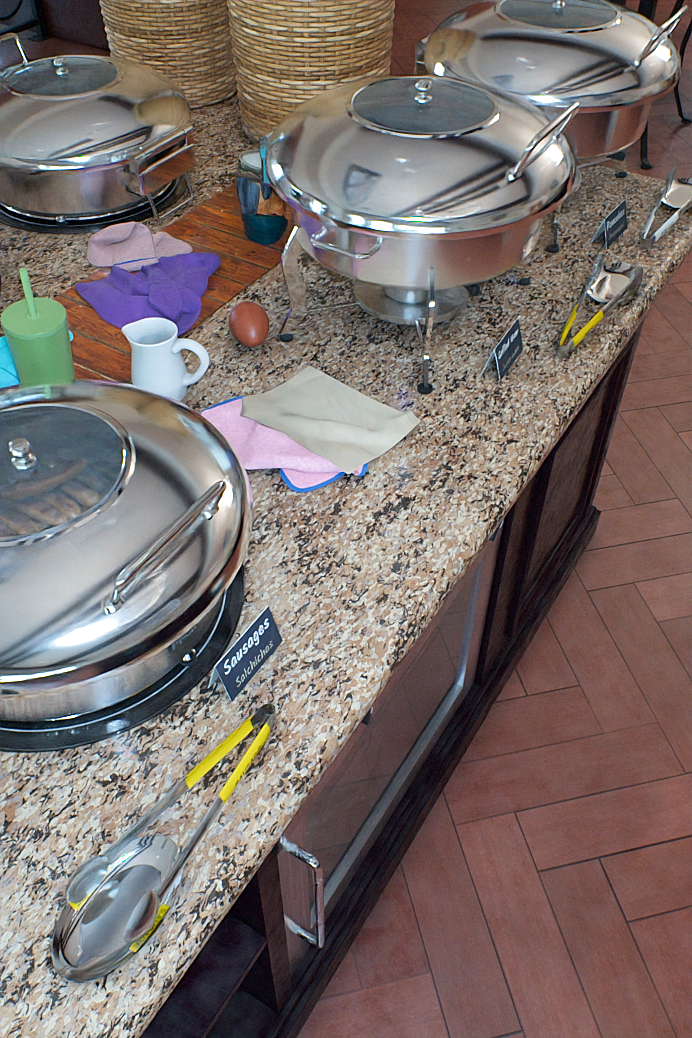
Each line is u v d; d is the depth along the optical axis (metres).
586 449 1.885
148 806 0.835
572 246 1.561
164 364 1.202
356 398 1.260
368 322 1.394
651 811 1.813
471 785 1.851
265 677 0.935
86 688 0.845
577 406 1.278
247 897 1.142
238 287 1.457
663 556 2.296
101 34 4.780
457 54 1.436
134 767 0.863
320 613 0.995
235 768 0.863
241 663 0.917
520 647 2.001
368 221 1.105
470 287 1.278
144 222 1.613
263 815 0.830
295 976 1.481
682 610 2.174
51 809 0.833
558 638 2.114
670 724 1.954
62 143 1.476
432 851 1.753
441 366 1.315
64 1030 0.704
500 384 1.286
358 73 1.720
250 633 0.921
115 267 1.460
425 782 1.742
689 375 2.832
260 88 1.746
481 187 1.100
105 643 0.784
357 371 1.306
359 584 1.024
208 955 1.190
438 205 1.090
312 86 1.710
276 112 1.761
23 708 0.848
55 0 4.806
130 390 0.991
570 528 2.077
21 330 1.081
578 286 1.470
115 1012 0.714
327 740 0.889
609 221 1.543
